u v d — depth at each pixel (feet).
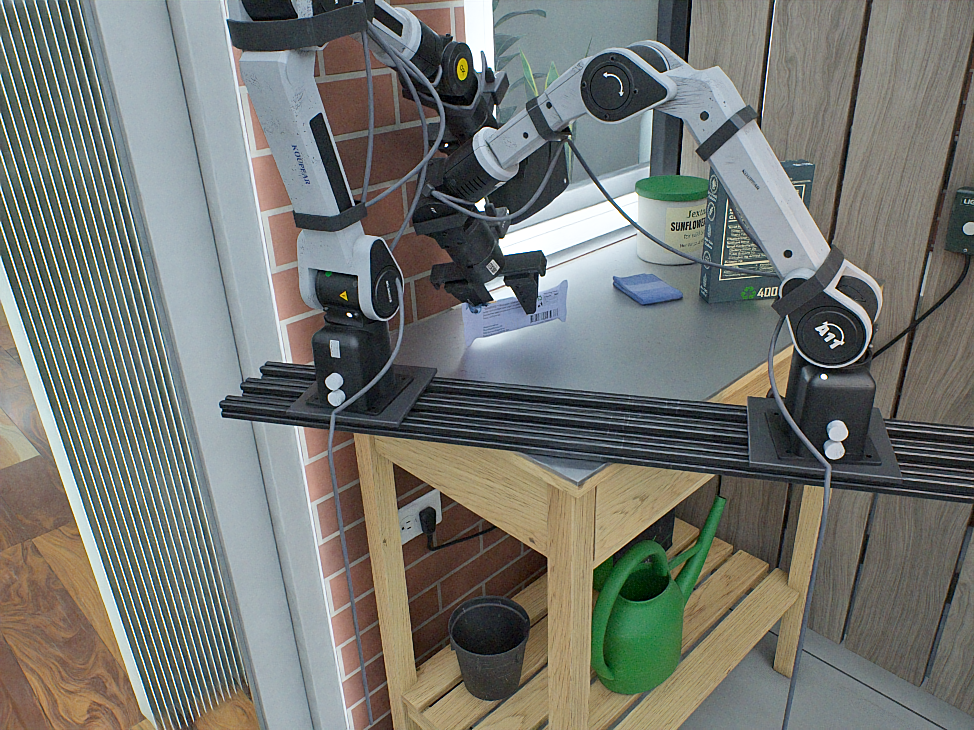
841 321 2.166
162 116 2.857
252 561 3.756
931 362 3.998
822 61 3.888
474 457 2.952
